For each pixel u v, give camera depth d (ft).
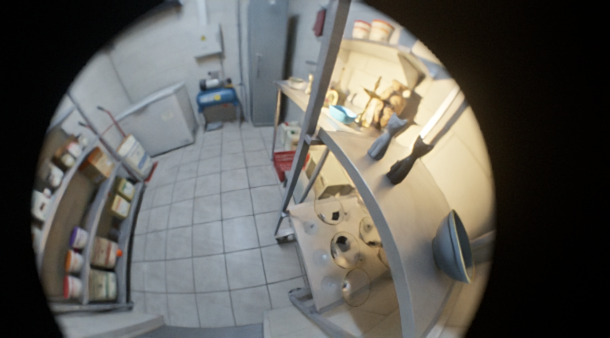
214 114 5.772
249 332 2.058
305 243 1.703
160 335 1.616
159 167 4.657
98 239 1.902
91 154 1.510
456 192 0.550
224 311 2.630
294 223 1.823
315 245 1.692
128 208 3.170
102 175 2.092
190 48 2.298
